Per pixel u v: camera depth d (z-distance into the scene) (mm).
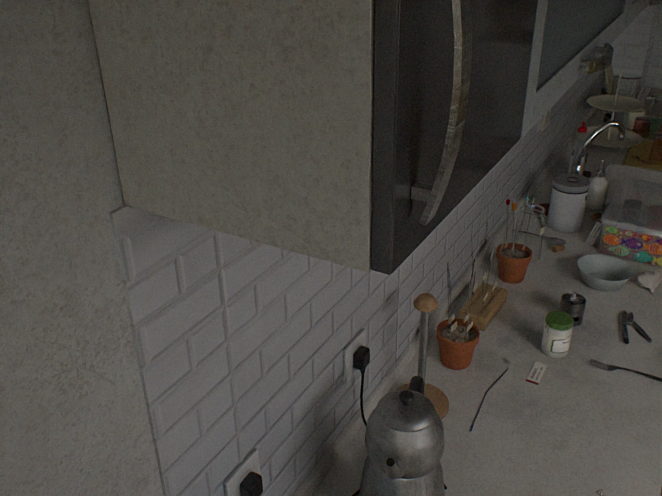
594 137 2539
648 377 1556
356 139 521
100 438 758
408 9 473
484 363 1626
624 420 1443
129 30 597
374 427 1087
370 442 1092
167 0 560
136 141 654
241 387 993
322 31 496
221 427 969
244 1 521
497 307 1797
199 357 881
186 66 580
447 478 1310
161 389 826
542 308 1835
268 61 533
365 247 561
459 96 495
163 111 618
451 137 512
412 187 555
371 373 1465
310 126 538
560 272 2005
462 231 1843
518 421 1447
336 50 497
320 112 528
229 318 923
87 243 676
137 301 752
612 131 3073
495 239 2140
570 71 1055
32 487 685
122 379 768
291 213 588
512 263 1904
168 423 854
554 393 1525
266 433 1096
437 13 522
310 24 499
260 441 1084
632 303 1848
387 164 518
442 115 584
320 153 544
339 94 512
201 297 855
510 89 763
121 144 668
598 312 1812
